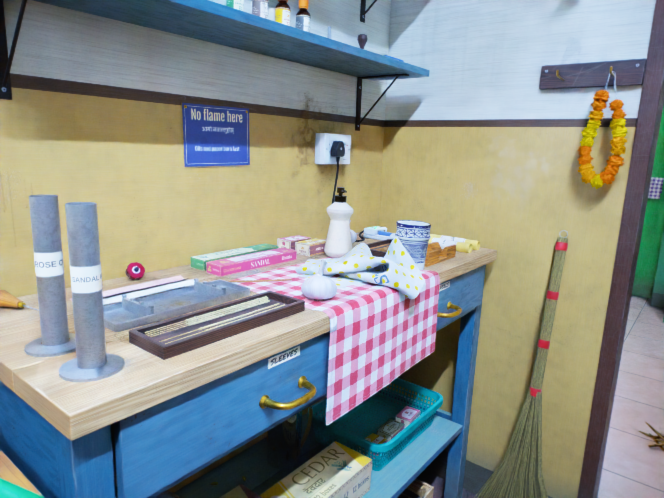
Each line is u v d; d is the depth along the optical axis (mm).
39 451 590
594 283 1317
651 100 1178
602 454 1406
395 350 994
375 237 1495
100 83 898
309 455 1324
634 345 2992
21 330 696
